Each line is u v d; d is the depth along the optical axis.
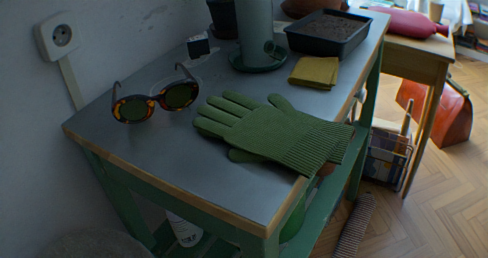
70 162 0.565
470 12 2.087
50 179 0.529
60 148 0.537
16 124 0.440
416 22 0.895
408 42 0.880
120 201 0.616
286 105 0.433
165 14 0.675
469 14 1.918
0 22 0.358
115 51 0.591
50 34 0.417
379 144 1.313
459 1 1.946
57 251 0.504
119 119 0.457
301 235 0.741
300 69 0.537
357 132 1.022
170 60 0.649
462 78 2.011
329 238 1.158
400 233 1.116
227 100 0.465
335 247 1.088
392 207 1.224
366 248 1.094
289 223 0.685
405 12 0.958
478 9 2.177
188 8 0.733
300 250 0.708
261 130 0.398
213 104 0.463
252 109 0.440
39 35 0.409
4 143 0.425
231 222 0.339
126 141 0.442
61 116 0.522
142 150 0.422
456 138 1.411
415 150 1.473
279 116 0.416
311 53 0.595
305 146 0.366
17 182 0.462
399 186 1.283
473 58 2.290
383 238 1.114
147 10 0.626
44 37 0.409
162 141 0.433
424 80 0.914
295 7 0.784
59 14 0.421
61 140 0.535
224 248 0.735
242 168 0.377
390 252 1.058
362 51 0.606
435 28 0.883
